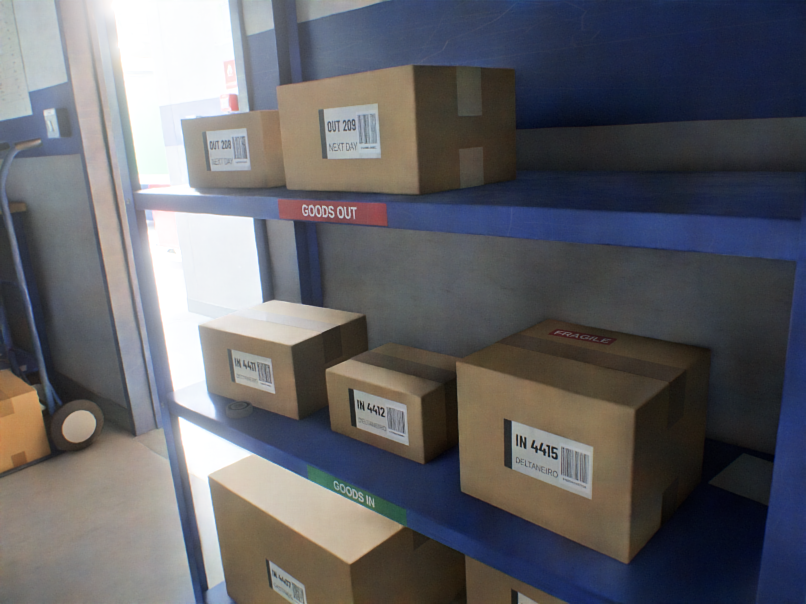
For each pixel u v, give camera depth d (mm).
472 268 1199
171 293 4810
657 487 724
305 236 1476
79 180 2286
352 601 1020
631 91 927
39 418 2301
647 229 533
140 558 1734
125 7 9117
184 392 1256
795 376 478
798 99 790
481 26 1064
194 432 2472
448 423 964
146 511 1959
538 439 741
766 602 534
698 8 841
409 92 735
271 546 1170
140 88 4846
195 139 1091
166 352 1249
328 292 1497
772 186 655
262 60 1457
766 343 885
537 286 1114
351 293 1443
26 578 1671
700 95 866
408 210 705
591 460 696
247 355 1142
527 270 1120
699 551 708
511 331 1174
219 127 1042
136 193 1118
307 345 1096
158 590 1604
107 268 2293
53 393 2329
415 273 1299
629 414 650
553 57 994
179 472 1268
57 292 2708
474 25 1073
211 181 1091
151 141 4922
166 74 3766
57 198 2464
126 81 4957
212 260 3911
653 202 583
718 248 498
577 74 975
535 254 1101
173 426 1282
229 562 1321
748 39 811
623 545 692
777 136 816
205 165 1091
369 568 1035
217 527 1321
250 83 1506
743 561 686
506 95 850
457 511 814
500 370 766
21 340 3233
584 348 821
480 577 919
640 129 932
